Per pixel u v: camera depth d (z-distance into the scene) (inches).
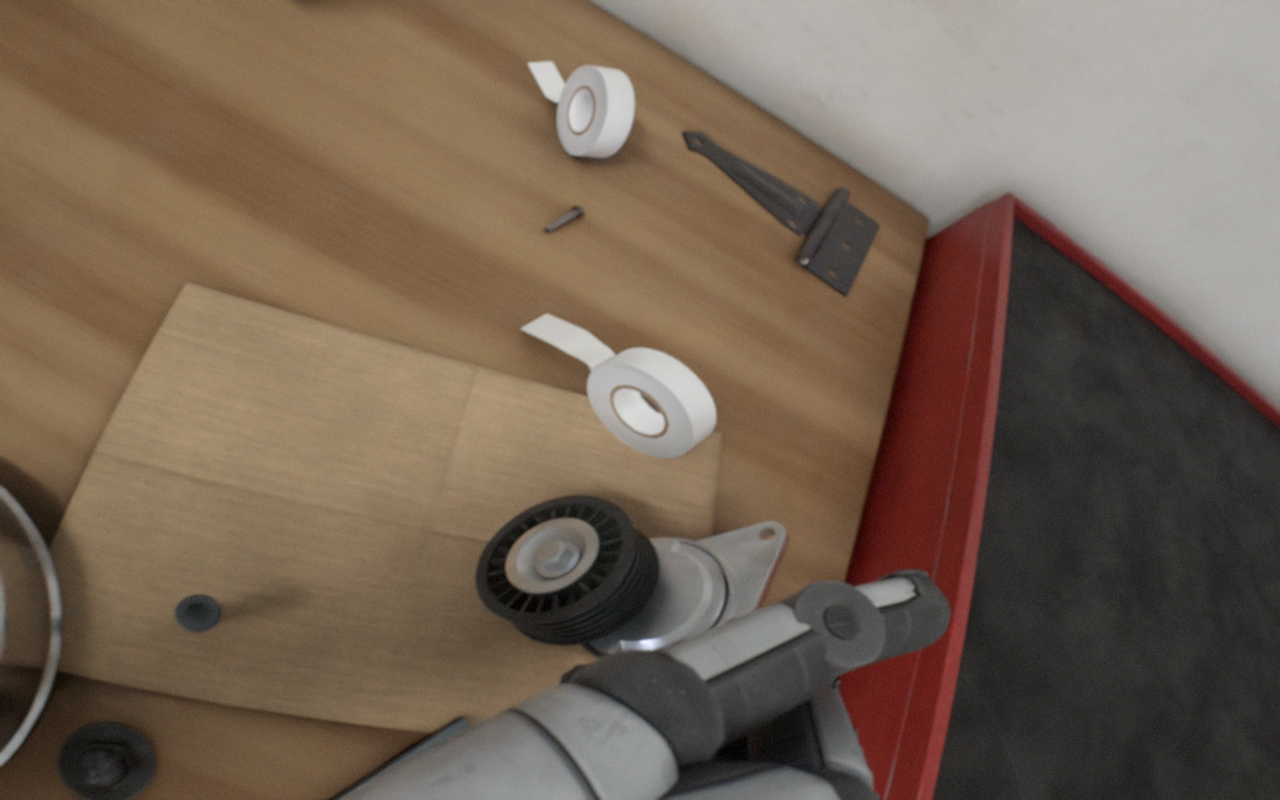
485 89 15.98
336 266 12.35
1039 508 15.18
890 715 11.66
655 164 17.60
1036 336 18.26
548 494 12.29
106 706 7.85
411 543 10.79
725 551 10.97
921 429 16.52
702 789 3.29
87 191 10.59
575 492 12.55
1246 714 15.97
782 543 10.83
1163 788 13.30
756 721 4.00
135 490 9.14
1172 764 13.76
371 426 11.30
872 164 21.95
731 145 19.43
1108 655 14.22
